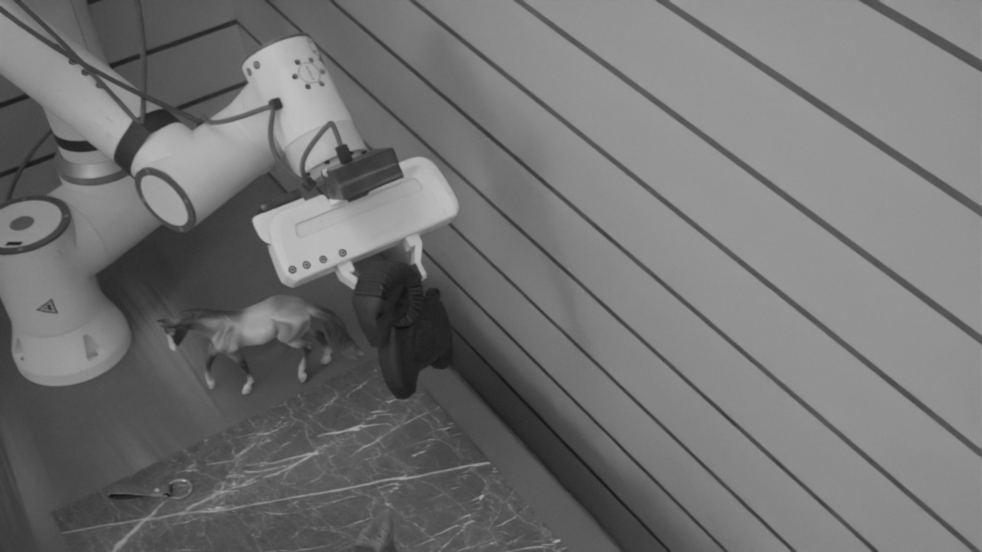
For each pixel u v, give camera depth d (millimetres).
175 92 2411
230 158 1556
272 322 1832
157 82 2382
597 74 1458
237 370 1936
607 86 1452
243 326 1829
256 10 2292
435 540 1710
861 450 1356
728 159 1324
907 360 1229
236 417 1872
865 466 1363
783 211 1286
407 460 1804
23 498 1783
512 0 1541
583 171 1581
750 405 1500
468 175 1862
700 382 1573
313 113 1514
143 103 1535
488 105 1713
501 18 1582
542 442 2078
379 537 1460
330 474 1791
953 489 1258
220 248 2124
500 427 1844
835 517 1456
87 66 1485
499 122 1708
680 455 1701
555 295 1800
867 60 1097
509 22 1570
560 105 1557
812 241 1269
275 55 1514
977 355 1146
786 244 1306
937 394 1214
